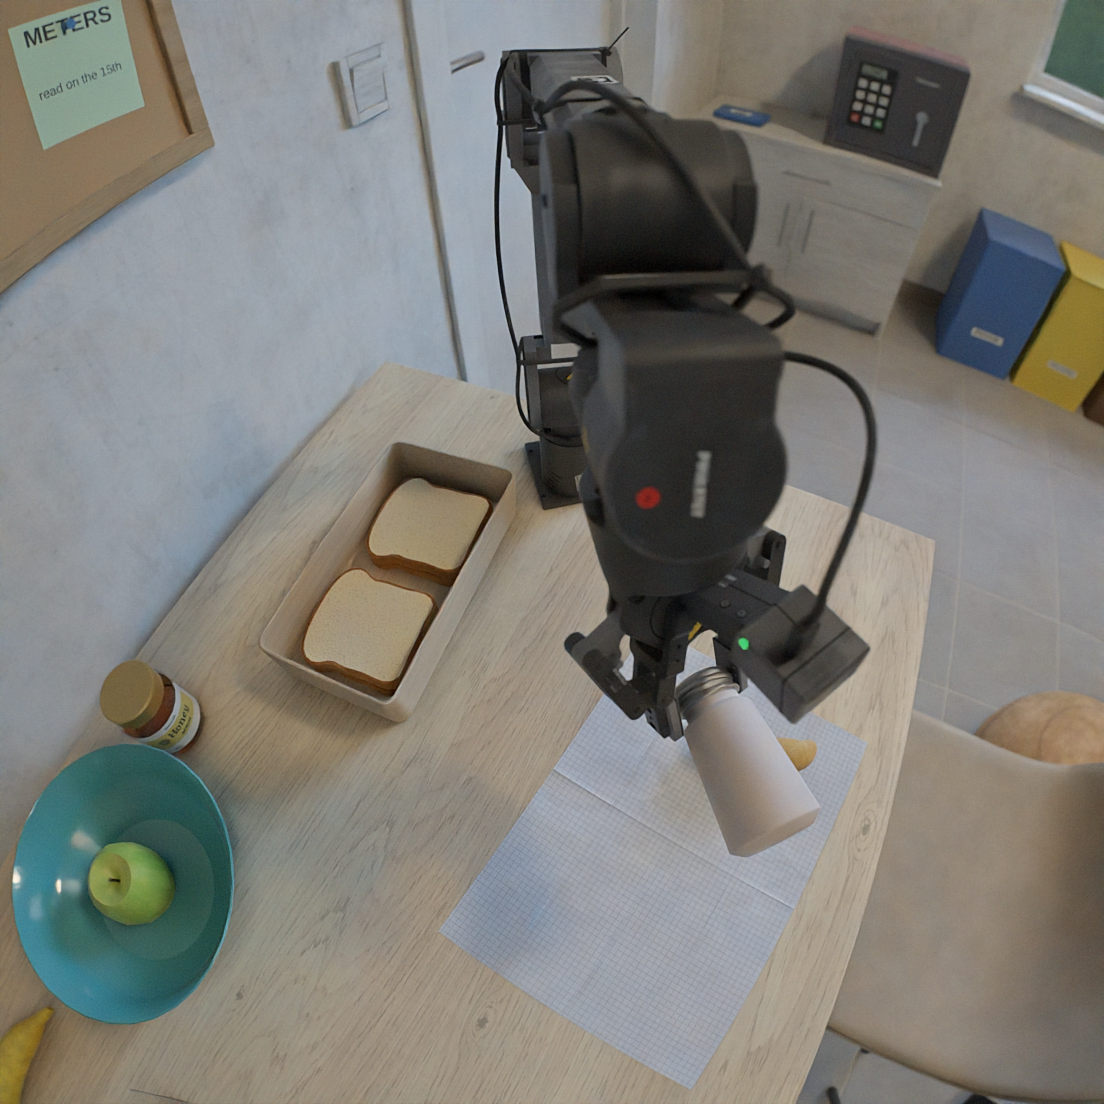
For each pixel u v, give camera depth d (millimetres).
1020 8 1156
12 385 384
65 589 499
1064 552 1505
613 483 181
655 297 241
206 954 403
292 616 567
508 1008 412
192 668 576
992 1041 521
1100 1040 408
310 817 497
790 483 1653
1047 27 1153
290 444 750
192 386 570
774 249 1934
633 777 514
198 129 424
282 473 718
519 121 372
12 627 449
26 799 497
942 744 775
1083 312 1564
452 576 605
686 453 178
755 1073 374
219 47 409
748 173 182
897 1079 855
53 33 266
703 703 350
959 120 1562
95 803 465
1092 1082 371
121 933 424
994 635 1373
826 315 2098
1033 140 1469
